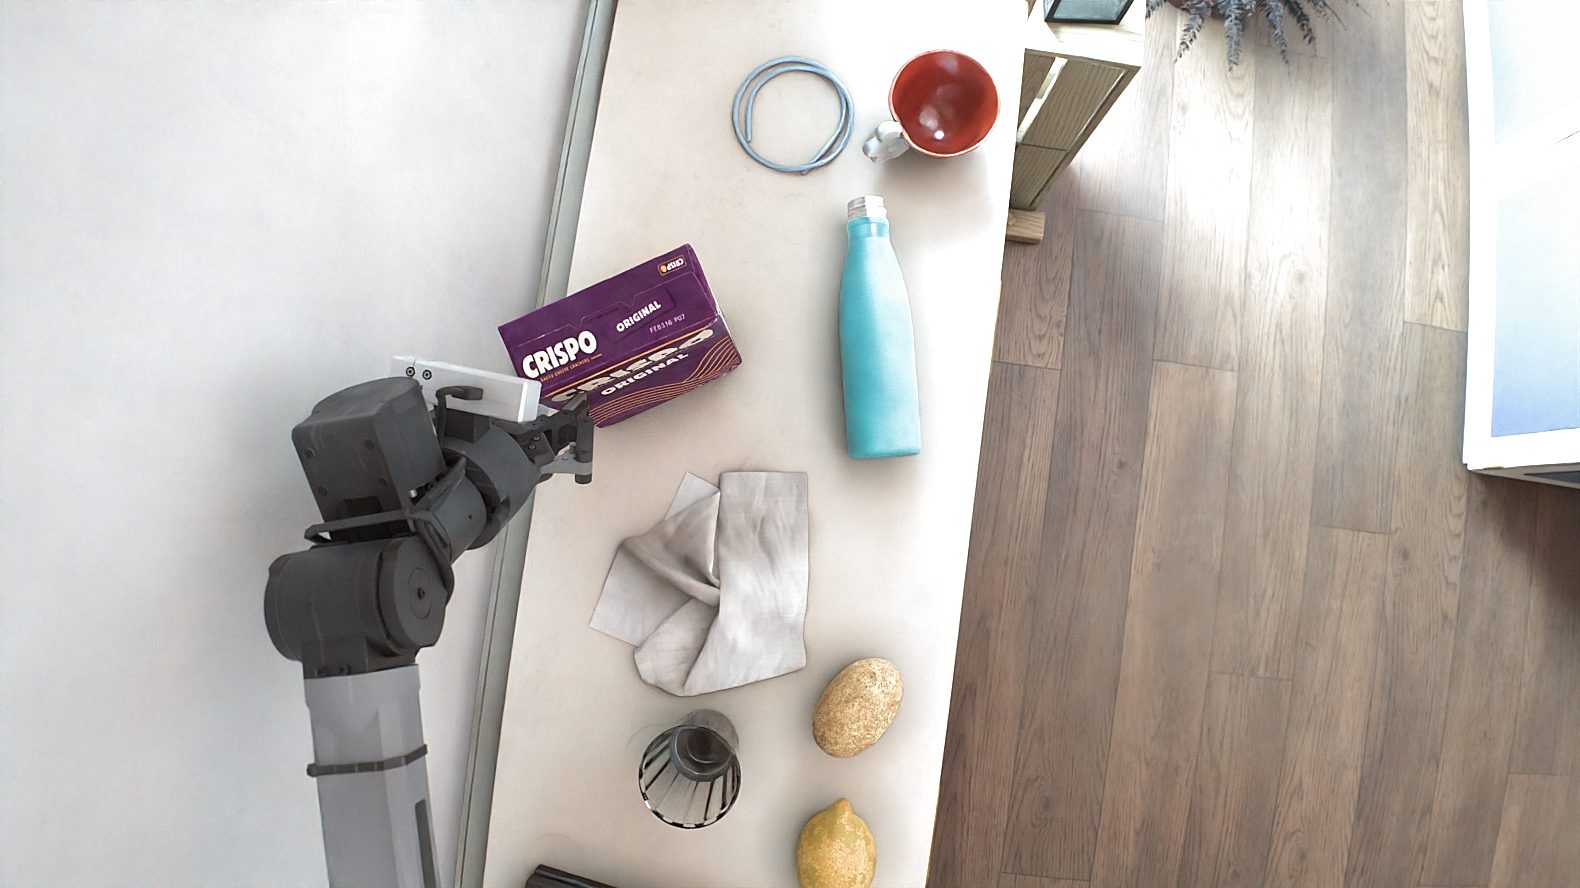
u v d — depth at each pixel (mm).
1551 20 1418
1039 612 1688
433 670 734
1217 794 1658
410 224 596
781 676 817
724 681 797
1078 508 1704
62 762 328
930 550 826
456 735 803
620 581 823
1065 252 1744
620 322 629
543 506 831
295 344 480
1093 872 1648
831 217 852
